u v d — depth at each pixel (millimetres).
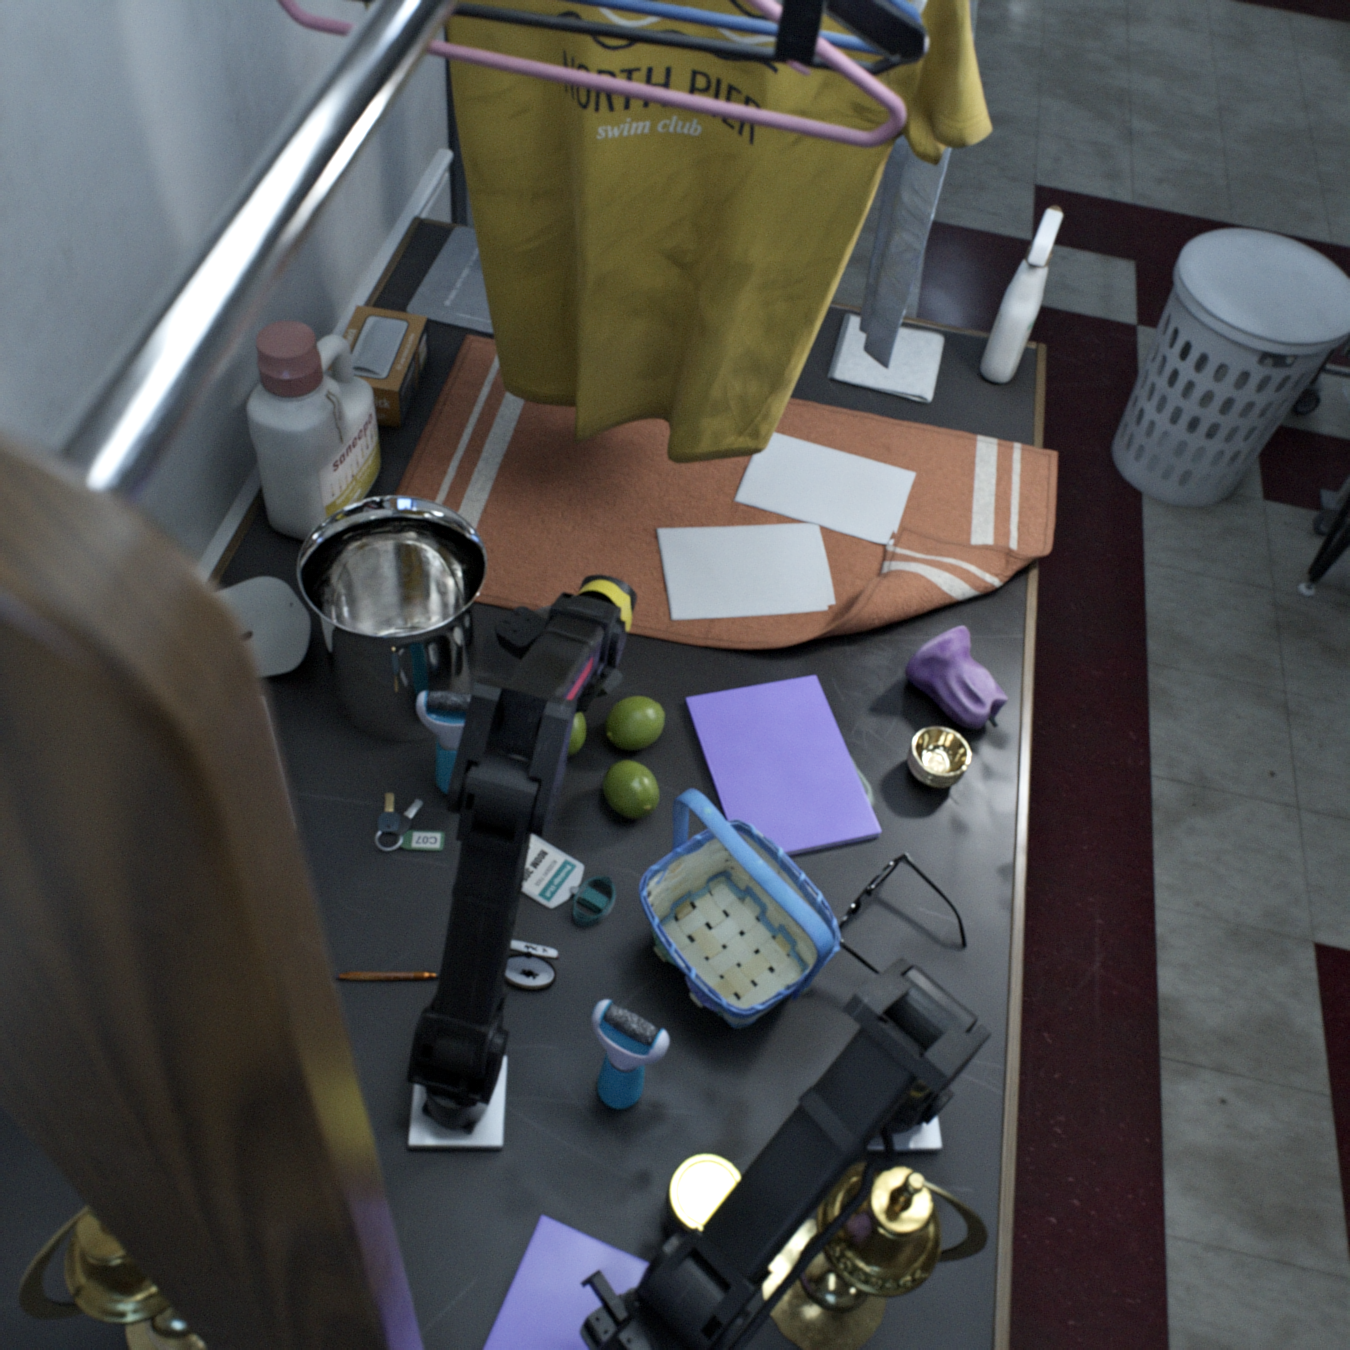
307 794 1513
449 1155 1286
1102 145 4302
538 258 1390
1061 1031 2408
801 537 1826
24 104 1143
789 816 1544
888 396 2034
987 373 2062
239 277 393
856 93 1181
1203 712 2894
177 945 361
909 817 1572
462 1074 1244
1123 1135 2302
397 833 1488
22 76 1132
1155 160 4277
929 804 1586
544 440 1897
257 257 401
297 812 1497
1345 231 4128
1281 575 3175
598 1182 1284
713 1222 953
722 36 1160
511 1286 1211
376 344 1871
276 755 337
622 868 1493
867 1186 970
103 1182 578
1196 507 3292
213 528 1726
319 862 1462
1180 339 2999
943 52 1143
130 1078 459
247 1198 551
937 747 1606
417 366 1923
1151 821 2706
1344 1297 2173
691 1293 942
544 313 1442
